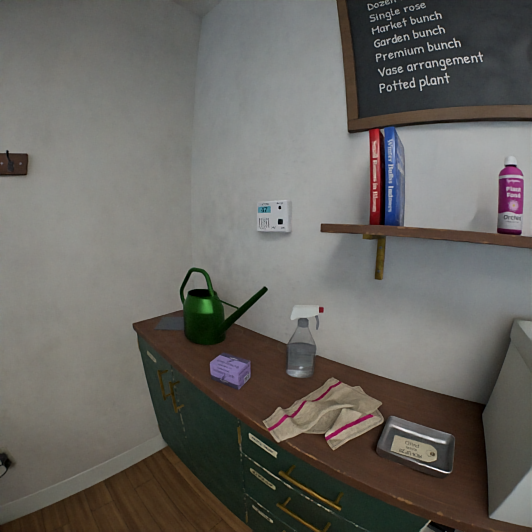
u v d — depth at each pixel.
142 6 0.721
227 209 1.007
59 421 0.723
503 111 0.330
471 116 0.382
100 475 0.841
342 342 0.726
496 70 0.314
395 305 0.602
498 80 0.320
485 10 0.271
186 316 0.863
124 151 0.877
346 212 0.666
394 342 0.612
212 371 0.637
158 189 1.038
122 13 0.669
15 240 0.599
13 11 0.345
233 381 0.605
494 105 0.340
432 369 0.540
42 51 0.498
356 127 0.579
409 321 0.579
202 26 0.986
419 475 0.301
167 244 1.118
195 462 0.867
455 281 0.489
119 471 0.929
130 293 0.993
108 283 0.908
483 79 0.343
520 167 0.346
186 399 0.758
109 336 0.924
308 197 0.743
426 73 0.428
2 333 0.570
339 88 0.604
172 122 1.024
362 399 0.526
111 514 0.675
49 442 0.673
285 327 0.878
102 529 0.587
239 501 0.670
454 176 0.457
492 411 0.350
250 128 0.861
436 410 0.459
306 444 0.418
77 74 0.635
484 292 0.442
